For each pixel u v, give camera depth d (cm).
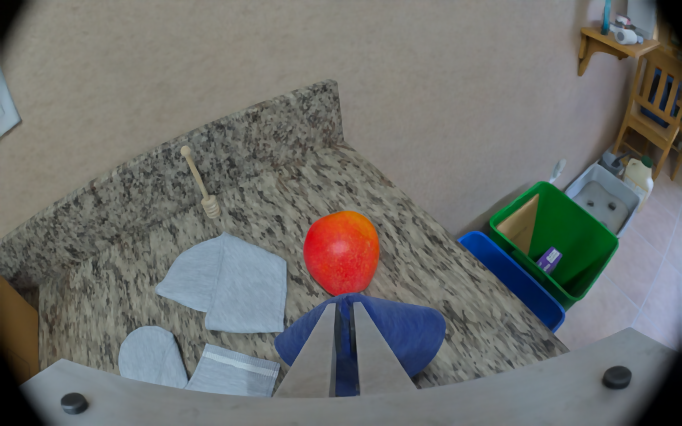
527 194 103.3
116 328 30.4
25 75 23.0
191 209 44.3
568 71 84.7
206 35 34.5
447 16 50.5
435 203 81.5
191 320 31.4
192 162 37.2
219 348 28.7
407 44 50.2
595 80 102.5
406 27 48.1
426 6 47.4
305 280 34.4
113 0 25.5
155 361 27.4
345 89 49.7
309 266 30.3
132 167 36.5
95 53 27.8
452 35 53.6
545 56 72.9
